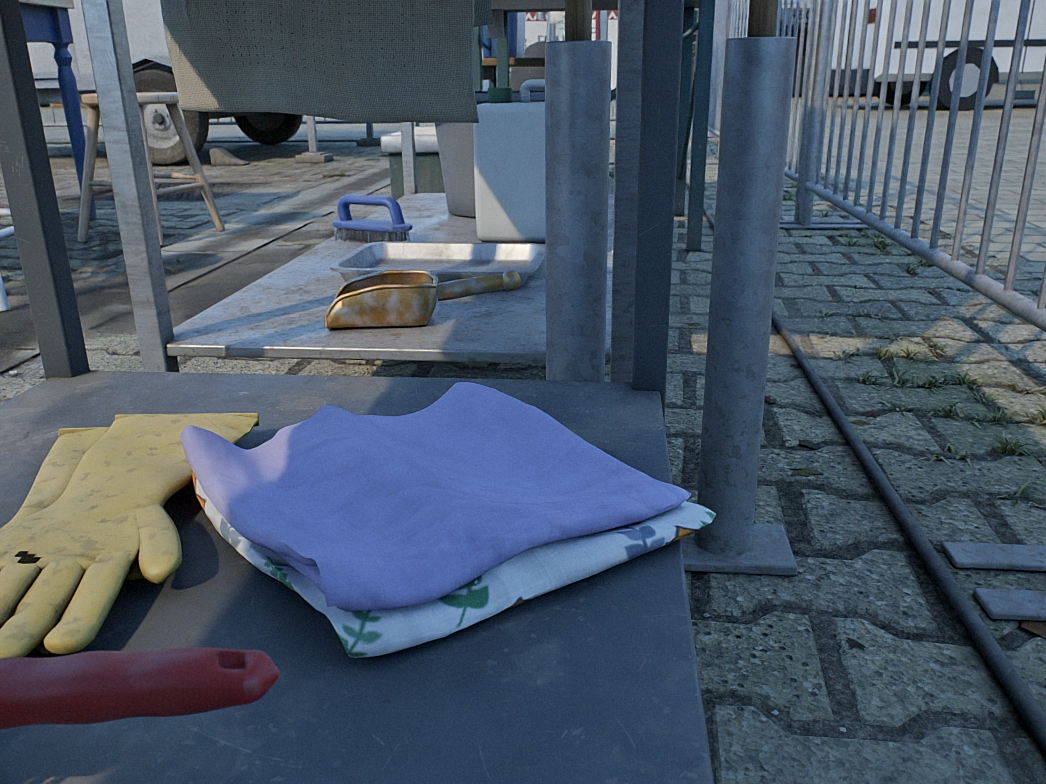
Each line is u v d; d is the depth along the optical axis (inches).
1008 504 40.48
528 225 60.79
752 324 32.25
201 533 21.30
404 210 77.85
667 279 28.99
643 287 29.17
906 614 32.41
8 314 76.87
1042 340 65.13
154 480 22.16
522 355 37.72
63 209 139.19
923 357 61.28
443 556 17.21
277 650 16.89
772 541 36.62
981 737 26.39
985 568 35.17
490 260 55.20
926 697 28.12
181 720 15.08
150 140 205.99
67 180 180.26
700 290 81.01
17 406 29.85
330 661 16.55
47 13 117.27
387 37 30.21
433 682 15.93
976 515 39.51
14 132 29.69
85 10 34.56
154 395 30.69
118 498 21.23
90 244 108.74
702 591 34.25
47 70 207.01
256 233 115.90
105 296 83.27
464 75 30.57
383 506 19.64
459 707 15.29
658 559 19.84
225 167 201.96
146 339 39.17
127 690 11.70
